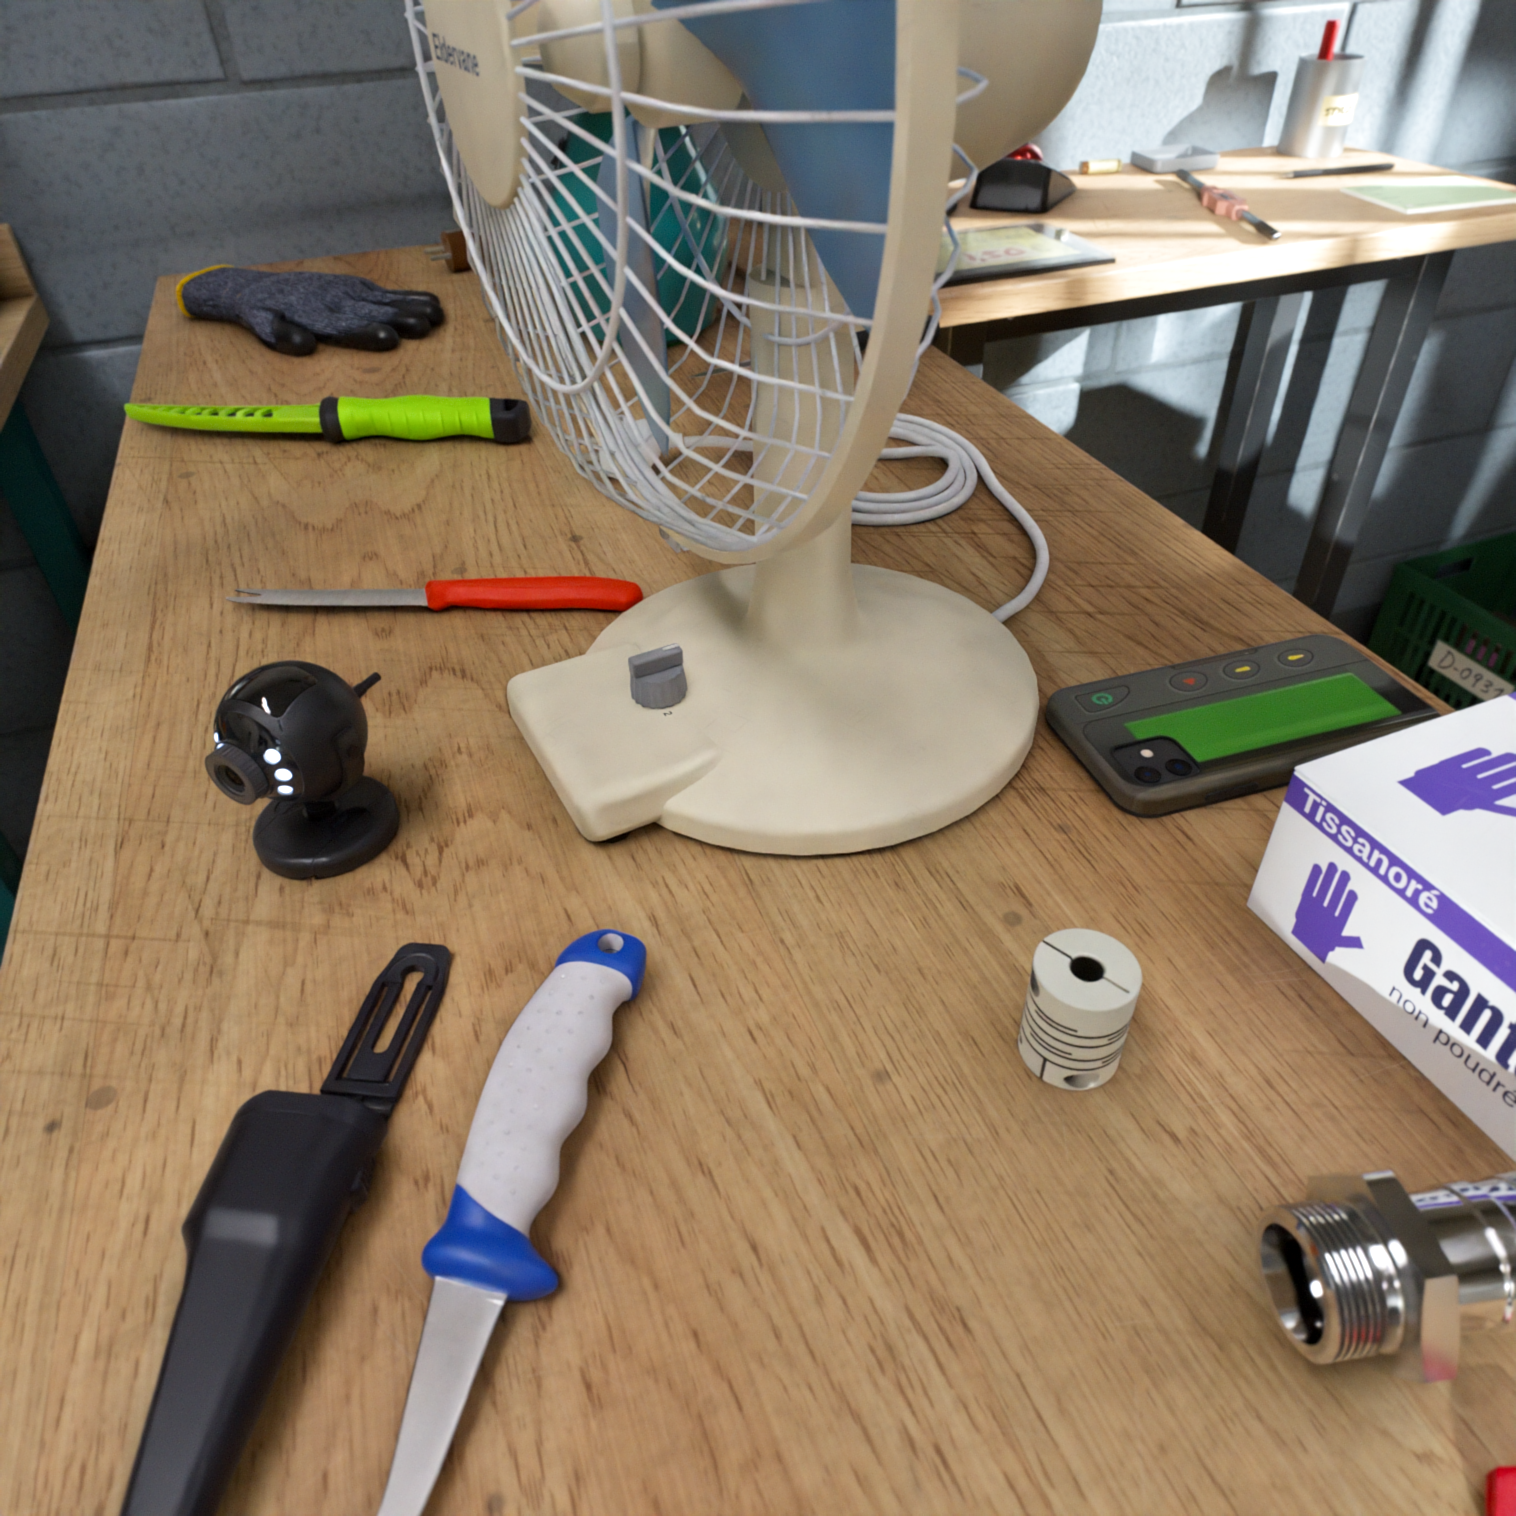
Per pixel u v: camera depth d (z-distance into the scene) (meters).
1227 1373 0.286
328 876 0.433
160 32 0.988
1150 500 0.664
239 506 0.690
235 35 1.007
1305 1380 0.284
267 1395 0.277
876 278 0.293
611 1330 0.298
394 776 0.482
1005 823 0.448
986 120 0.349
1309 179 1.269
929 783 0.438
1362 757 0.372
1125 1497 0.265
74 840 0.455
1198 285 1.059
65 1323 0.303
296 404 0.819
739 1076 0.359
